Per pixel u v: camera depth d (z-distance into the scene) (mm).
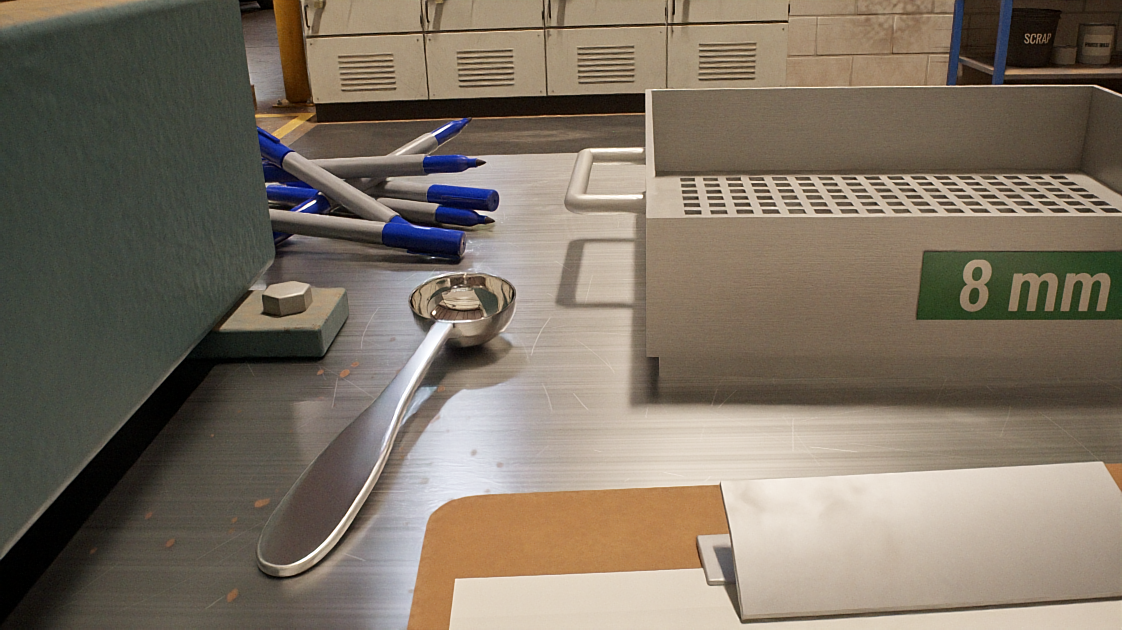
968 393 287
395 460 263
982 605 191
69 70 230
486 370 314
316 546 220
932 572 194
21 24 212
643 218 469
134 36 264
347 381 310
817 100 492
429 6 4571
